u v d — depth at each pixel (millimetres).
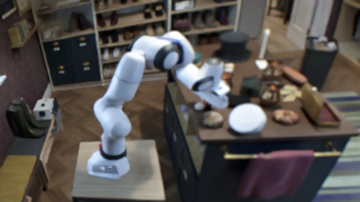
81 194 1184
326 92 2165
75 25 3284
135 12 3095
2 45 2417
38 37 3486
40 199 2218
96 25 3109
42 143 2341
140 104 2957
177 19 3032
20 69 2811
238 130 1045
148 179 1139
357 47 2300
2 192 1796
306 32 2732
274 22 3727
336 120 931
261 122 973
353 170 1479
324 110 1004
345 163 1546
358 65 2174
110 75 3477
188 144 1505
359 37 2225
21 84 2816
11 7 2638
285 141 1007
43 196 2237
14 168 1976
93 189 1188
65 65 3558
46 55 3545
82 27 3248
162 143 2336
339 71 2332
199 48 1862
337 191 1423
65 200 2130
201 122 1208
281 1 3614
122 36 3229
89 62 3422
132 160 1264
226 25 2684
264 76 1293
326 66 2027
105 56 3365
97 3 3132
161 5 2990
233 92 1318
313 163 1023
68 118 3159
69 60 3491
